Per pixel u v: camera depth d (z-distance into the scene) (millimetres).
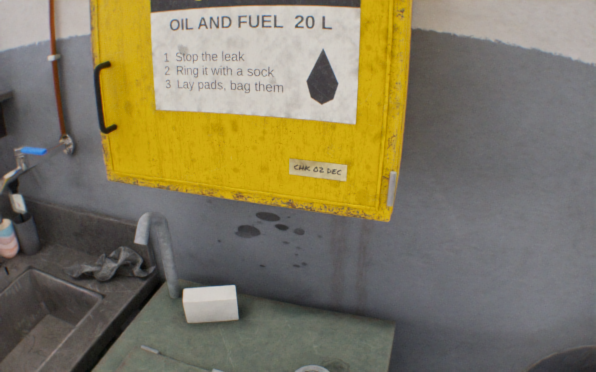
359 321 851
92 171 944
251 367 734
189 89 534
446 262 790
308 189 553
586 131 597
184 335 800
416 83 660
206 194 602
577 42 537
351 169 524
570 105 589
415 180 736
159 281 1043
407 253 805
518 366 859
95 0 506
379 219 544
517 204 697
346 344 791
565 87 579
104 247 1027
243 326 834
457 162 698
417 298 846
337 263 860
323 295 909
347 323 846
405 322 883
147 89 551
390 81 462
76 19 770
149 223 761
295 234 856
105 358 718
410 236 787
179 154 584
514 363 858
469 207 728
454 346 879
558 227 689
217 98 529
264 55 487
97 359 884
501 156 669
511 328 816
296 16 455
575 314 755
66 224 1040
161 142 584
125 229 970
